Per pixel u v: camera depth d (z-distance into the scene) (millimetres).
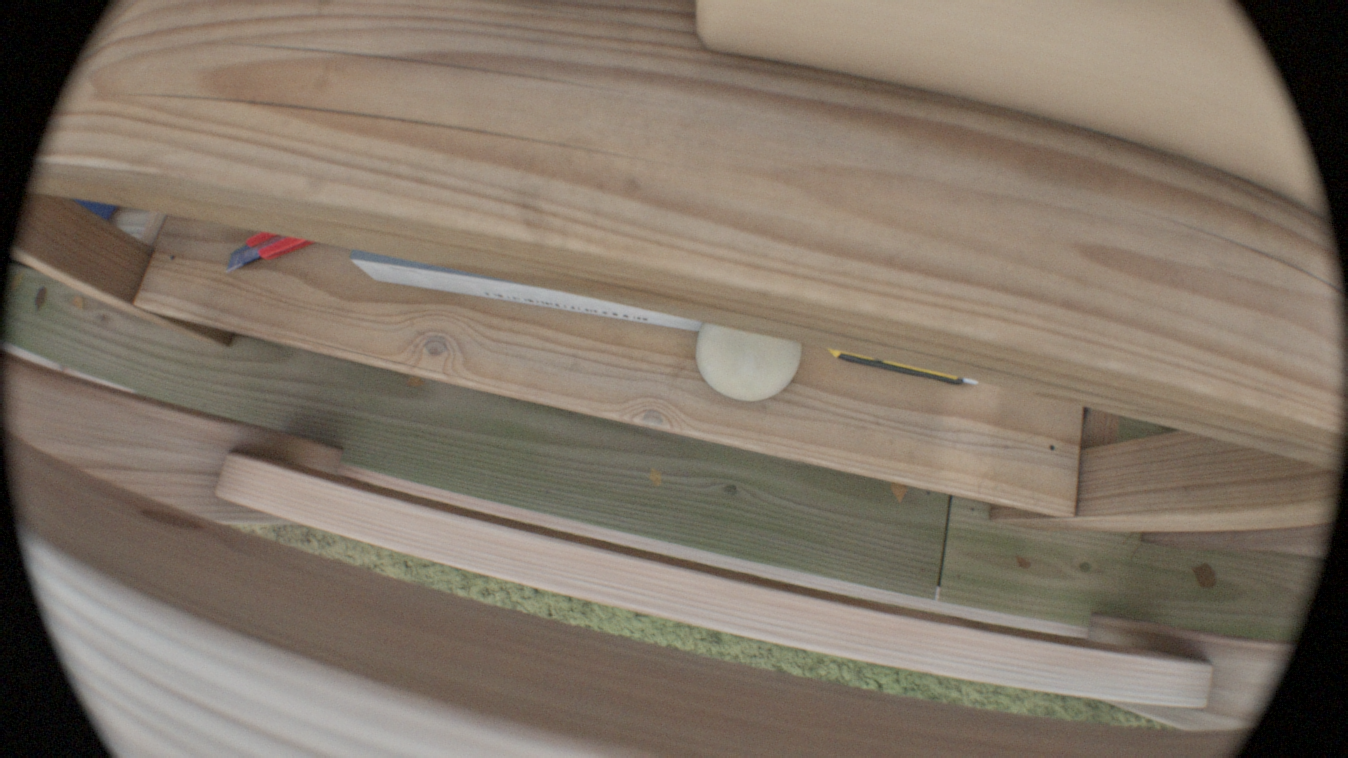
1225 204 183
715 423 508
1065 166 185
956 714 154
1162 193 183
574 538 501
